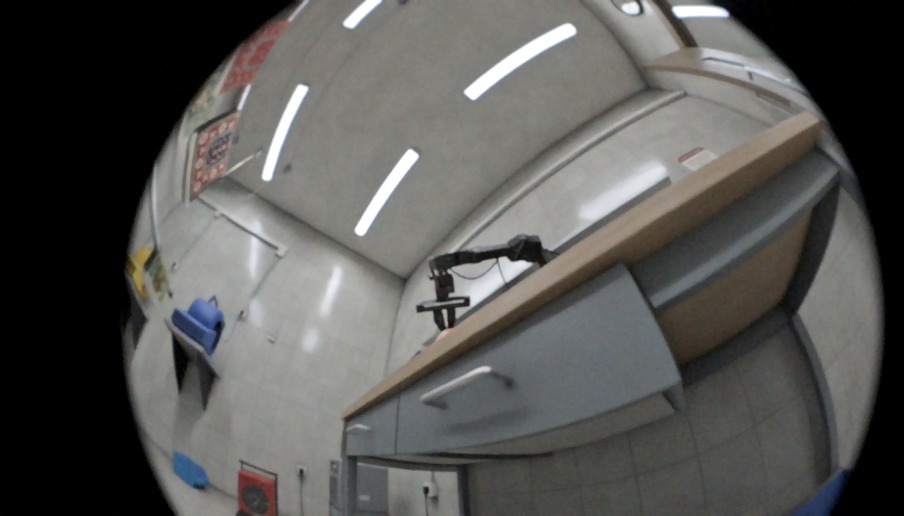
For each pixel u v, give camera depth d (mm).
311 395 1532
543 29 832
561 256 256
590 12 579
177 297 534
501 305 295
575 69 1169
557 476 714
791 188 83
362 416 580
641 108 1163
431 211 2331
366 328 2305
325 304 2007
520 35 900
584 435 400
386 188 1946
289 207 1828
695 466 427
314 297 1925
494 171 2044
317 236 2177
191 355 571
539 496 715
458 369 338
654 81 1028
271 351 1367
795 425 223
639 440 589
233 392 924
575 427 298
